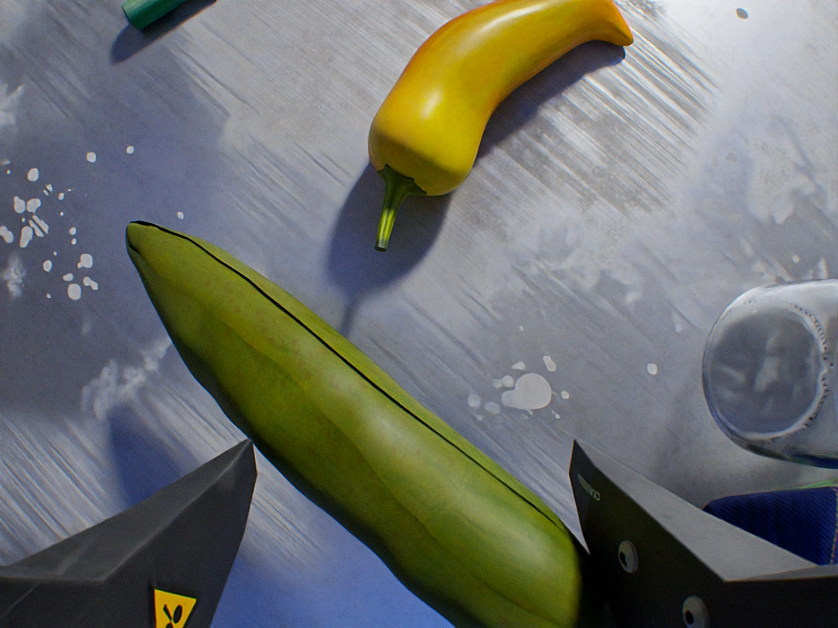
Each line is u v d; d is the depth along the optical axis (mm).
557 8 186
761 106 211
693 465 202
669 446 203
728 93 211
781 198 208
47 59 222
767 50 212
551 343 207
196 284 135
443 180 185
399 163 179
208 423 209
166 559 82
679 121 211
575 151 212
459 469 109
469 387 207
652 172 210
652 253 208
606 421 204
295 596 203
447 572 100
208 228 214
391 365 208
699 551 74
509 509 104
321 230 212
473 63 178
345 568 204
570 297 208
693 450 203
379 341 209
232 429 208
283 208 213
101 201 216
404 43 217
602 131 212
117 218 215
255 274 142
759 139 210
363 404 116
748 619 60
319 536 205
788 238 207
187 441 209
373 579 203
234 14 220
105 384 211
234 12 220
